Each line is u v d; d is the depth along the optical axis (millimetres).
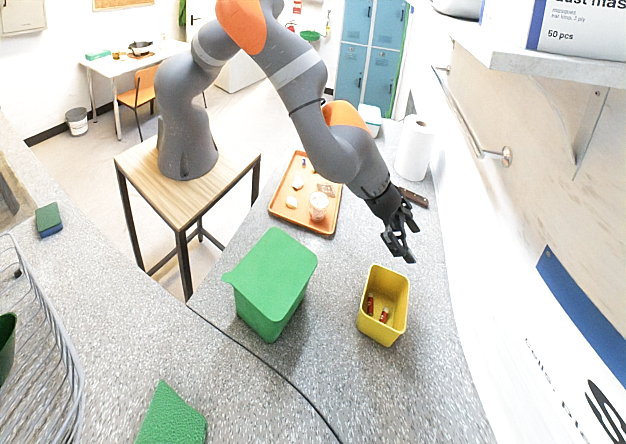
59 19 2045
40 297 367
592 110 240
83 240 548
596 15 179
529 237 292
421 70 1456
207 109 2789
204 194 727
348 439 280
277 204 740
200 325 400
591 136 235
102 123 2344
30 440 281
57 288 419
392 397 307
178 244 618
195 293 466
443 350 351
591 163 228
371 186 435
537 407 258
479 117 600
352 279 506
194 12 3179
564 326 229
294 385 317
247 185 1761
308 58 515
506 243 339
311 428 284
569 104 286
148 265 1119
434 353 348
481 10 341
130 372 320
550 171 292
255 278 415
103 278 464
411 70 1801
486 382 316
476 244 432
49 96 2004
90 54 2224
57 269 458
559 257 241
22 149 832
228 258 561
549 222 266
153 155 877
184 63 771
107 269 487
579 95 270
